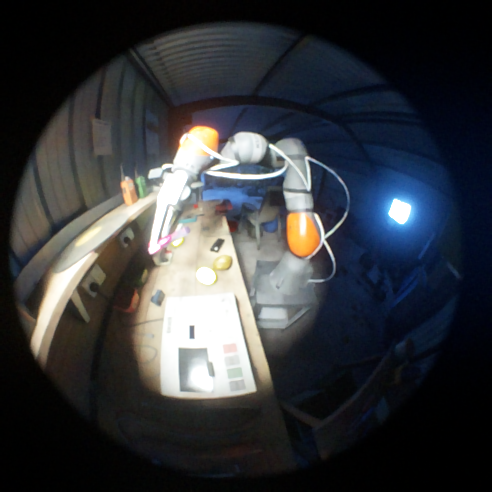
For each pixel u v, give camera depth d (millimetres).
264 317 929
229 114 1432
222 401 156
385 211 1890
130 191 354
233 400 160
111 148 263
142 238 689
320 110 813
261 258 1924
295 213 454
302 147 315
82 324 134
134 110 269
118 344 214
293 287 644
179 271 544
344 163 2742
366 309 989
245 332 340
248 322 370
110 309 344
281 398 463
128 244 526
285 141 333
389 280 1291
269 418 105
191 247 701
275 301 636
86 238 158
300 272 591
